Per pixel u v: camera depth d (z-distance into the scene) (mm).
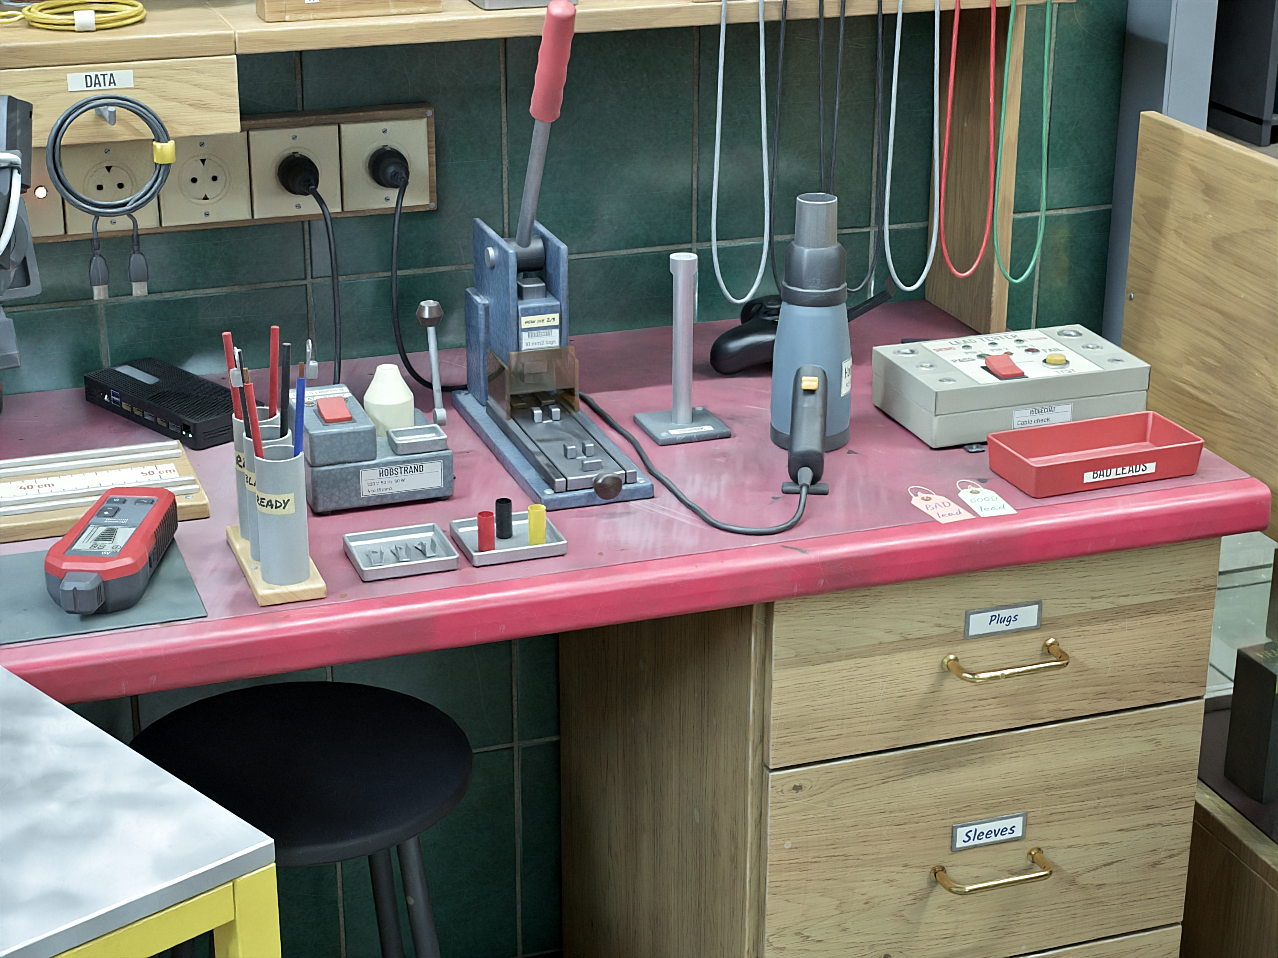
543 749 2541
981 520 1919
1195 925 2468
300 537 1757
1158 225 2341
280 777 2029
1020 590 1978
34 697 1548
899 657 1961
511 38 2248
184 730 2109
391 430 1950
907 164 2439
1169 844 2135
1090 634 2020
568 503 1936
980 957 2106
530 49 2258
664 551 1857
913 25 2386
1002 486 1990
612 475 1907
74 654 1682
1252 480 2005
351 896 2524
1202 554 2030
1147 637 2042
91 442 2084
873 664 1954
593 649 2366
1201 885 2447
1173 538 1971
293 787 2012
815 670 1937
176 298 2227
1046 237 2527
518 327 2042
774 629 1909
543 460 1972
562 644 2472
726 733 2015
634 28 2022
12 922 1291
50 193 2119
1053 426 2040
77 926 1293
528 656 2493
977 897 2081
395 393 1959
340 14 1957
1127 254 2521
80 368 2220
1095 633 2021
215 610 1750
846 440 2079
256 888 1378
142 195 1906
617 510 1937
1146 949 2171
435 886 2555
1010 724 2025
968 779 2031
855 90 2389
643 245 2371
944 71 2388
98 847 1367
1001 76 2275
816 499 1961
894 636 1951
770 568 1849
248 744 2086
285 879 2490
